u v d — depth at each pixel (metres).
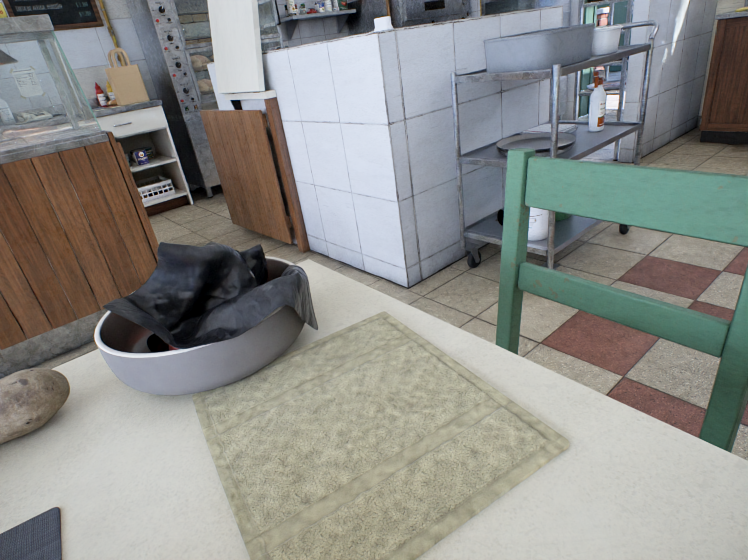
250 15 2.275
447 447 0.390
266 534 0.342
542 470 0.362
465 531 0.327
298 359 0.533
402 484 0.364
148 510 0.381
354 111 2.022
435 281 2.263
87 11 3.814
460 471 0.367
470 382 0.457
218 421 0.459
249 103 2.709
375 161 2.047
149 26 3.775
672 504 0.323
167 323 0.500
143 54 4.154
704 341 0.608
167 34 3.757
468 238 2.439
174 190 4.305
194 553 0.341
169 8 3.718
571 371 1.560
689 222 0.584
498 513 0.336
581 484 0.347
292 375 0.508
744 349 0.568
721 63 3.377
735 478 0.334
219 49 2.608
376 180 2.094
